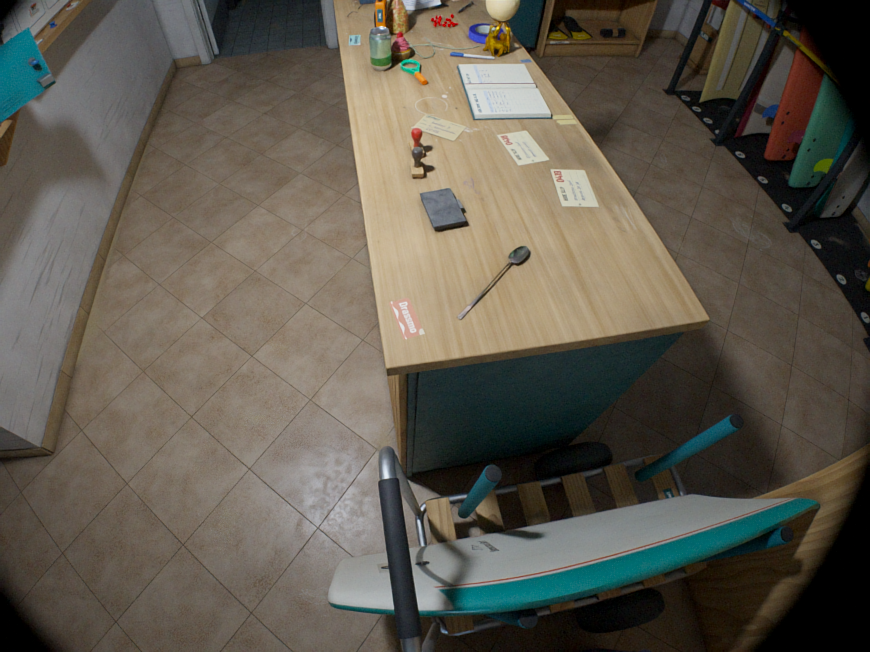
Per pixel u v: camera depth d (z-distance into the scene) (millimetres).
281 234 2158
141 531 1372
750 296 1919
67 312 1734
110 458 1514
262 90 2983
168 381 1698
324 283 1977
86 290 1882
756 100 2418
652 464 1153
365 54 1349
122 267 2047
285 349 1780
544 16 3038
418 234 885
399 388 856
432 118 1125
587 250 857
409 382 820
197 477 1483
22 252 1488
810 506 751
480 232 887
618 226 896
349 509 1427
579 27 3239
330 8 3092
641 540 778
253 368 1731
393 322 762
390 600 697
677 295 792
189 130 2716
